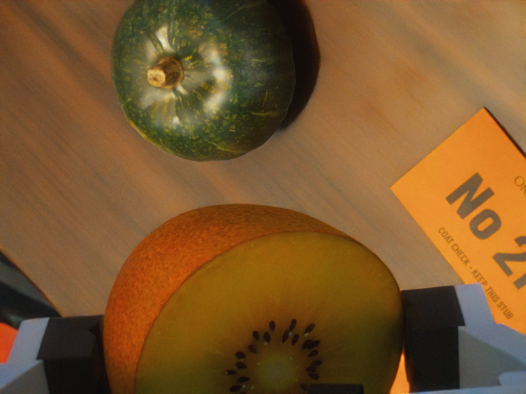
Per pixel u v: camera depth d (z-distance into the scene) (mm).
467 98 439
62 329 214
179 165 511
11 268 1248
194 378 197
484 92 435
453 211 450
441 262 460
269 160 488
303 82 471
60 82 532
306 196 483
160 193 520
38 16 529
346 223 477
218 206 210
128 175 526
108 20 511
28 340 211
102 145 529
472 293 213
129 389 193
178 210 517
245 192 498
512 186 436
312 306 204
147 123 452
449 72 440
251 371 203
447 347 205
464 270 454
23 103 546
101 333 217
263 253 195
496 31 427
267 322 201
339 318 208
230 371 200
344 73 461
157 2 442
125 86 452
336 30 458
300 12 464
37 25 531
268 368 204
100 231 542
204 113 440
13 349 209
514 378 185
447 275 460
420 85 447
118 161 527
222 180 502
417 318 207
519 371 187
